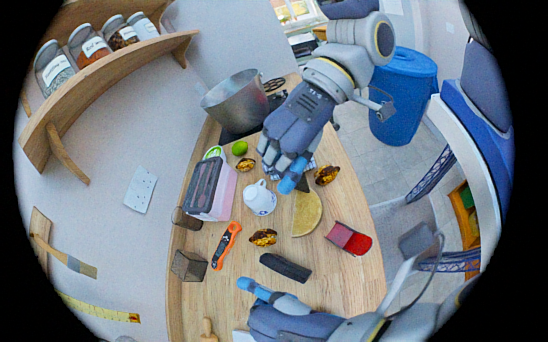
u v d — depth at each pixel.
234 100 0.517
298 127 0.141
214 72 0.881
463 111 0.067
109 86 0.272
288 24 2.966
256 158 0.540
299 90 0.147
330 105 0.140
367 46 0.098
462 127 0.074
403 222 0.615
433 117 0.143
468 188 0.301
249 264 0.310
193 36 0.640
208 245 0.389
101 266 0.126
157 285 0.248
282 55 0.816
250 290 0.105
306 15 2.838
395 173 0.977
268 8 0.573
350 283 0.190
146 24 0.296
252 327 0.064
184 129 0.654
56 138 0.072
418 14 0.312
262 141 0.166
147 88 0.466
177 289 0.287
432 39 0.391
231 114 0.560
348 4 0.074
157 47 0.371
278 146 0.148
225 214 0.407
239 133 0.673
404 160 0.985
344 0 0.075
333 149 0.424
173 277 0.305
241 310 0.223
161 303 0.211
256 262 0.308
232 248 0.357
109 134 0.288
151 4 0.308
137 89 0.414
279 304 0.080
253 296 0.246
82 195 0.163
